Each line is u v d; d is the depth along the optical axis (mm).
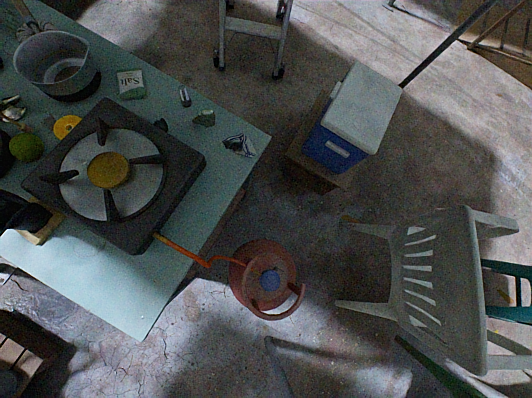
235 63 1571
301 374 1166
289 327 1213
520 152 1806
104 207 450
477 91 1898
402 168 1575
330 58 1719
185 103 598
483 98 1889
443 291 635
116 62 615
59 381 1005
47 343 1008
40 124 544
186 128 600
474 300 521
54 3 1470
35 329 1037
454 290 594
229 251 1260
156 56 1489
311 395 1149
